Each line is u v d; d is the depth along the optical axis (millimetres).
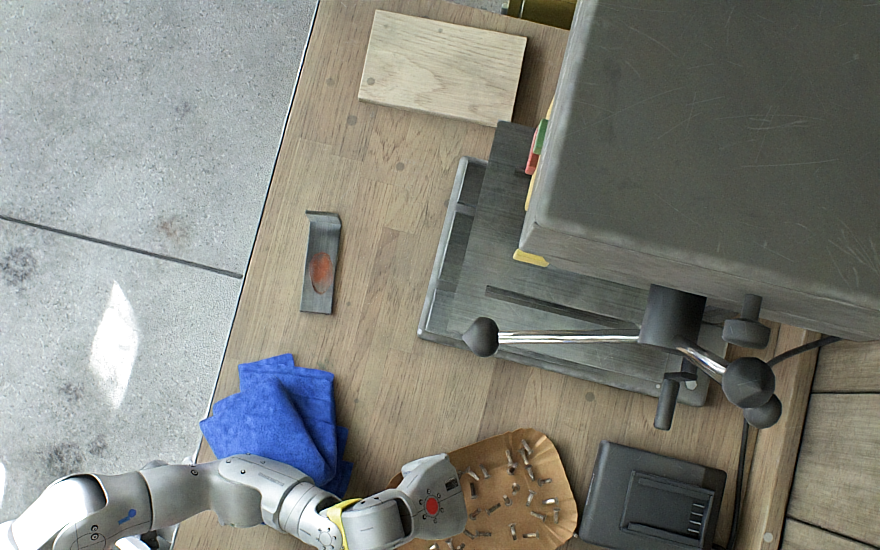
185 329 2217
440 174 1343
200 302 2224
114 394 2201
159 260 2233
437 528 1142
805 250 536
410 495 1129
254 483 1154
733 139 542
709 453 1306
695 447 1307
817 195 539
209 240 2239
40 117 2266
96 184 2250
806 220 538
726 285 581
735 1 551
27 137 2261
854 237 537
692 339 706
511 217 1094
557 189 539
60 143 2260
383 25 1346
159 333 2216
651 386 1289
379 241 1333
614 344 1080
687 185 539
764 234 537
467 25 1365
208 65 2282
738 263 535
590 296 1085
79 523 1066
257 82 2278
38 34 2286
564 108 546
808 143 542
